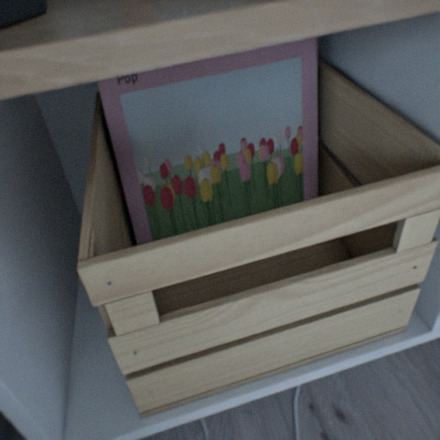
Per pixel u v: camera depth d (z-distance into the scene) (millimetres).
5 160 382
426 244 355
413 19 375
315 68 500
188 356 366
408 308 414
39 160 487
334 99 491
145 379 360
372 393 550
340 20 197
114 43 176
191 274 296
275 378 419
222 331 349
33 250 410
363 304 390
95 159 380
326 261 527
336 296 365
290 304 353
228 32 186
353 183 488
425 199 318
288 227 294
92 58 177
